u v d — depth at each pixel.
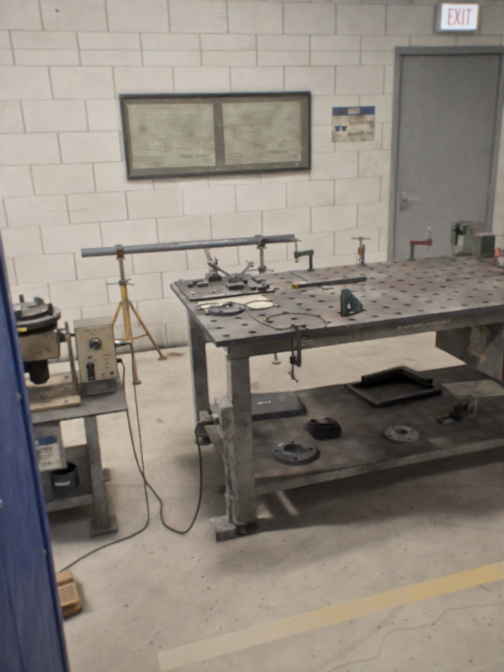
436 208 5.046
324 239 4.826
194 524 2.515
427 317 2.335
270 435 2.819
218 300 2.643
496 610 2.013
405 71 4.633
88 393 2.493
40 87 3.940
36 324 2.265
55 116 4.012
